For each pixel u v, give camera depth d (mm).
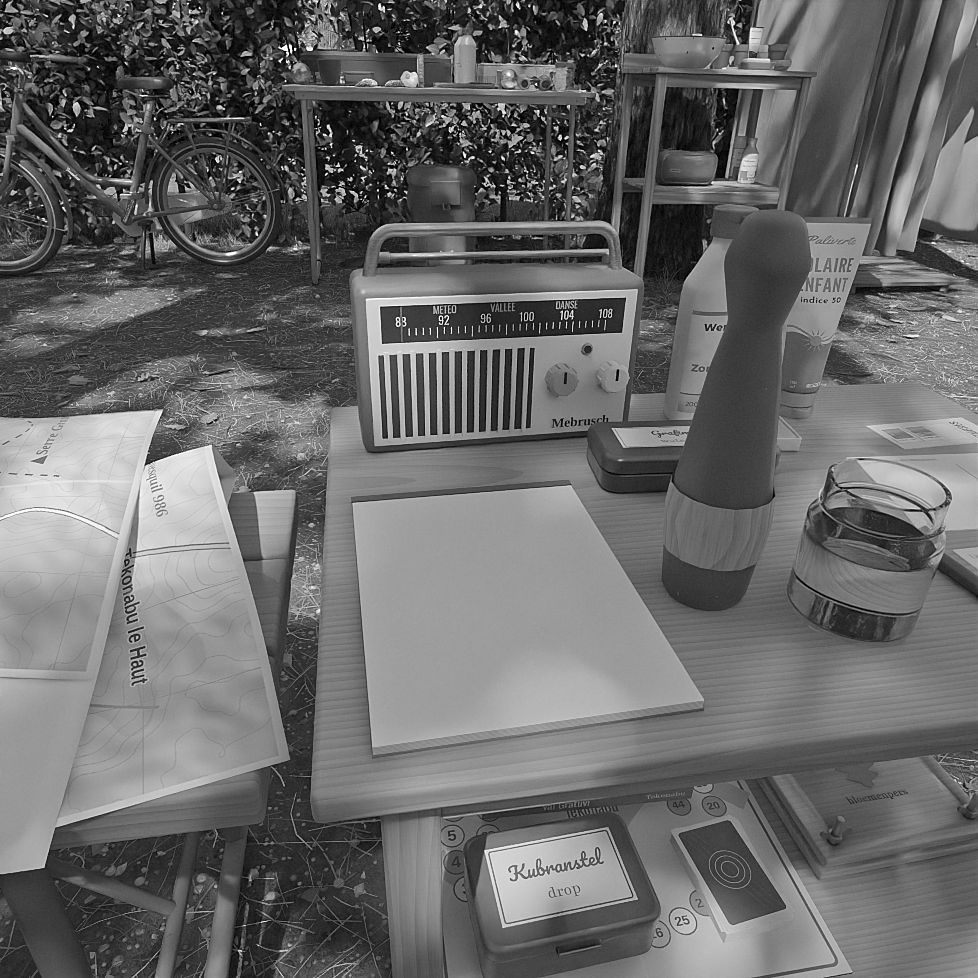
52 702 377
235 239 3753
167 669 413
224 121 2849
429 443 553
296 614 1166
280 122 3374
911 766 666
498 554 426
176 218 3084
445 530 448
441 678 337
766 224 308
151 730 377
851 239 573
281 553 523
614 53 3716
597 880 541
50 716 371
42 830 326
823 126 2788
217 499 483
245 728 378
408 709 320
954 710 334
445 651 353
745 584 389
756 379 335
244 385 2039
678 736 317
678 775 314
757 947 550
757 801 665
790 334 601
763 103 3178
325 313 2678
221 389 2005
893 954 549
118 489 485
